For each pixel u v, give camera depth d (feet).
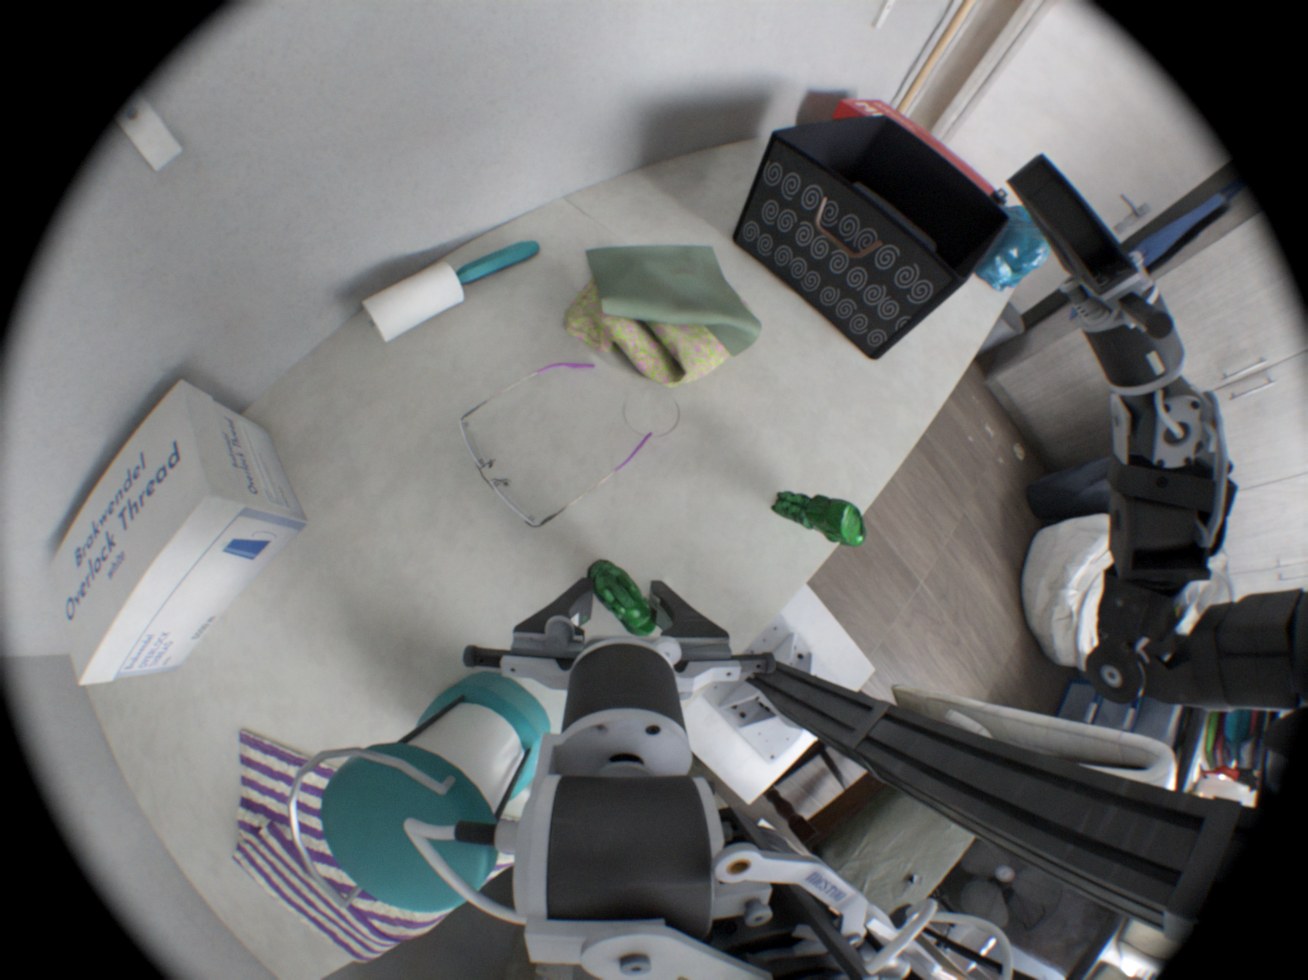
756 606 1.138
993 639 4.045
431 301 1.063
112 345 0.431
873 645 3.774
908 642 3.843
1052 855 0.336
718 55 1.053
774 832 0.451
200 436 0.623
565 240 1.328
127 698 0.669
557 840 0.259
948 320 1.593
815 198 1.030
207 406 0.695
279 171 0.544
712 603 1.121
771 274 1.437
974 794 0.586
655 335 1.222
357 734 0.880
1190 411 0.349
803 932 0.274
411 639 0.971
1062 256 0.441
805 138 1.052
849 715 1.131
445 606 1.007
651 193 1.460
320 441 1.034
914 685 3.752
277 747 0.801
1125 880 0.201
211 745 0.745
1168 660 0.476
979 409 4.808
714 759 1.891
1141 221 2.057
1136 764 0.874
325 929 0.644
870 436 1.333
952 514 4.293
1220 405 1.862
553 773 0.410
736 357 1.311
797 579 1.175
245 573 0.854
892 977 0.277
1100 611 0.634
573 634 0.649
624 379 1.228
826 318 1.428
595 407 1.193
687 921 0.228
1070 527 3.720
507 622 1.026
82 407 0.418
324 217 0.761
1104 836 0.284
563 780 0.336
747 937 0.281
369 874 0.357
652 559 1.123
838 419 1.324
